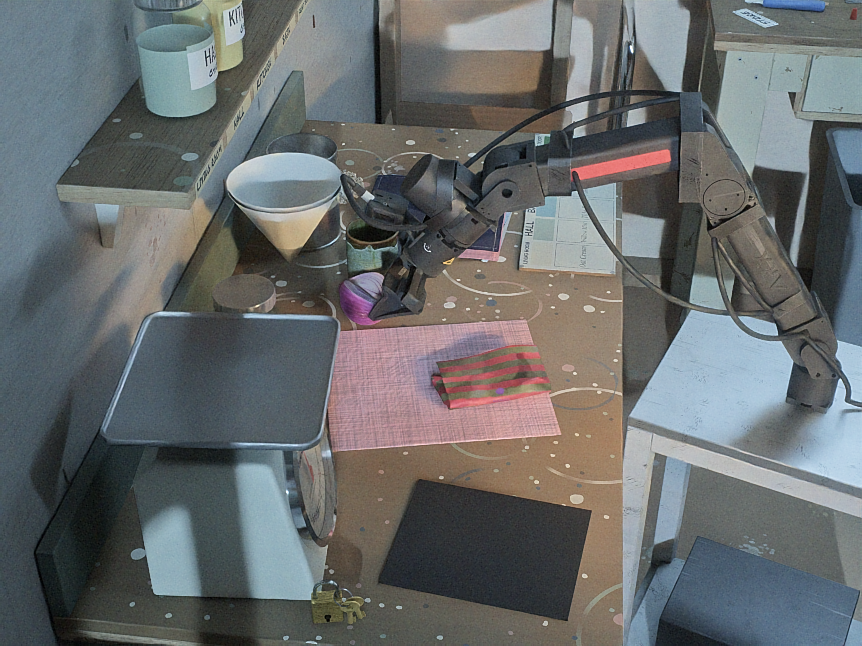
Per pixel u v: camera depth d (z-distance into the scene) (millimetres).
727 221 1447
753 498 2519
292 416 1112
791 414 1604
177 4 1182
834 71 2320
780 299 1515
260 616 1204
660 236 3166
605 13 2843
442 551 1271
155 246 1439
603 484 1359
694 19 2824
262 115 1892
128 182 1140
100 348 1289
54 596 1185
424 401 1474
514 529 1298
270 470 1115
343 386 1497
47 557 1154
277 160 1638
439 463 1387
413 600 1221
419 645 1175
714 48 2293
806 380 1587
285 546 1168
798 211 3074
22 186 1074
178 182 1140
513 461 1390
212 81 1244
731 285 2620
